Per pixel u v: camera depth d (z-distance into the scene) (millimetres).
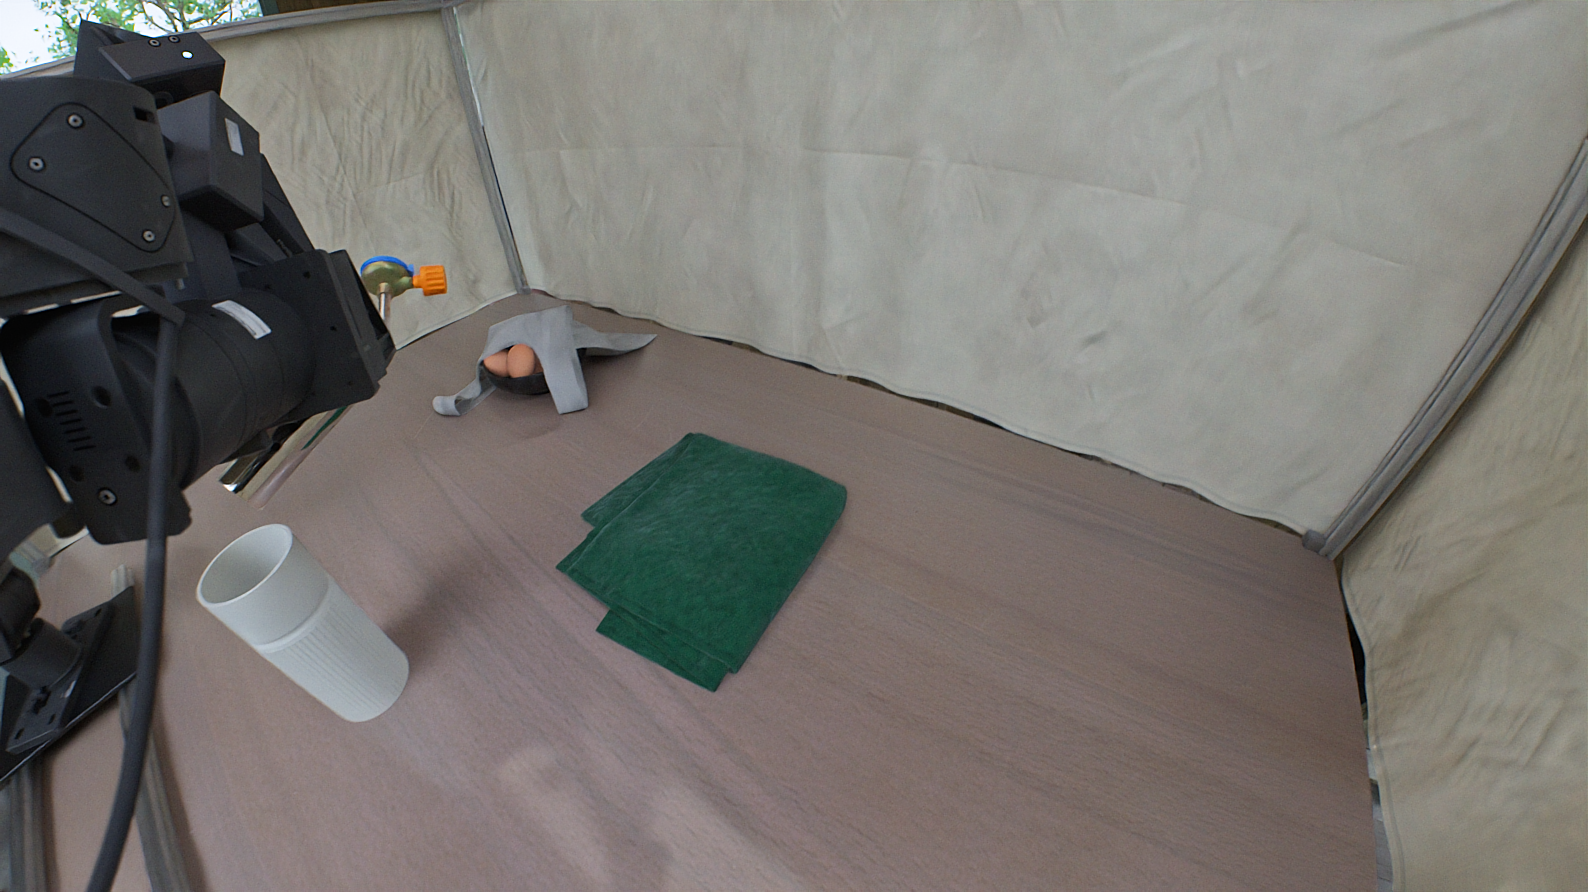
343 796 328
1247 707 356
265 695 389
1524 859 153
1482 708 220
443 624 461
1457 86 231
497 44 773
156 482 103
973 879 292
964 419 689
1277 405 448
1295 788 299
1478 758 209
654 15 593
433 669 423
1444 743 240
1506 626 221
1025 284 556
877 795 342
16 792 258
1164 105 376
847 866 306
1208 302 446
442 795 337
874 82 518
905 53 480
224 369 138
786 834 324
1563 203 208
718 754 370
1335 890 240
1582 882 117
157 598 96
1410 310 332
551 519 571
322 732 367
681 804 341
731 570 469
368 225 834
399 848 304
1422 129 262
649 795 346
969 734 372
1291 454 461
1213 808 302
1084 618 443
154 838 261
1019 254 542
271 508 598
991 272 575
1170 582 464
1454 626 270
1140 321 501
